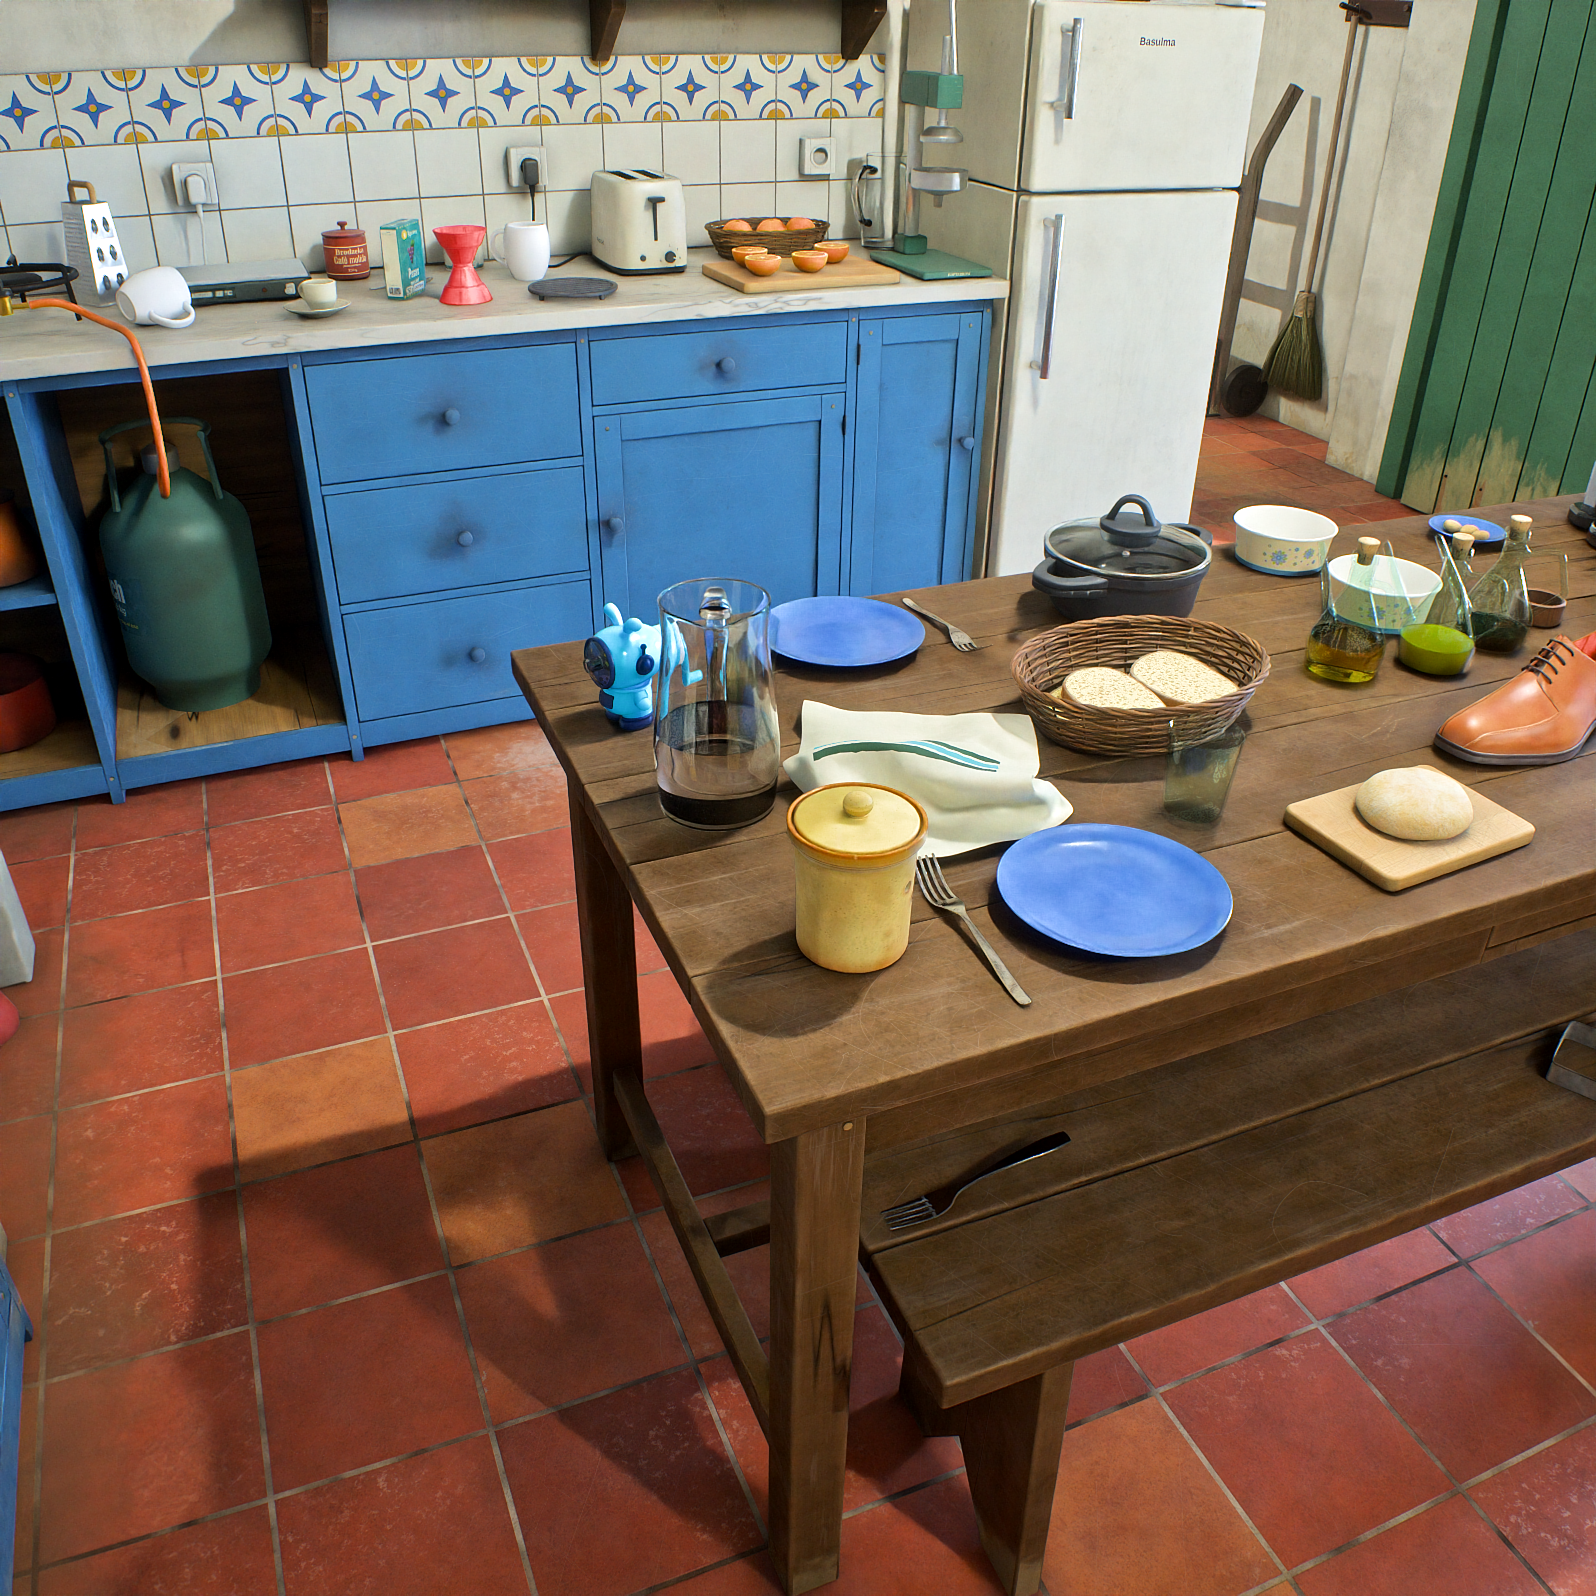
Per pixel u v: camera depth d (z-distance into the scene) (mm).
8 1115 1978
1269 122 4827
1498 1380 1625
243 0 2636
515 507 2764
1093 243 2910
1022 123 2784
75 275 2492
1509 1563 1425
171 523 2672
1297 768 1387
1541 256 3772
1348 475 4725
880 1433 1567
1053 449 3126
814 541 3077
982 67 2868
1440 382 4186
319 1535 1444
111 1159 1909
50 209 2674
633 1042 1832
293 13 2682
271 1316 1689
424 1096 2036
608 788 1334
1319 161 4834
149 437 2942
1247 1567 1427
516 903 2465
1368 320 4525
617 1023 1805
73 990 2229
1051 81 2697
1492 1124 1381
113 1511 1457
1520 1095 1418
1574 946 1644
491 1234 1812
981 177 2959
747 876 1207
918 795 1284
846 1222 1121
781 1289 1178
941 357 2976
